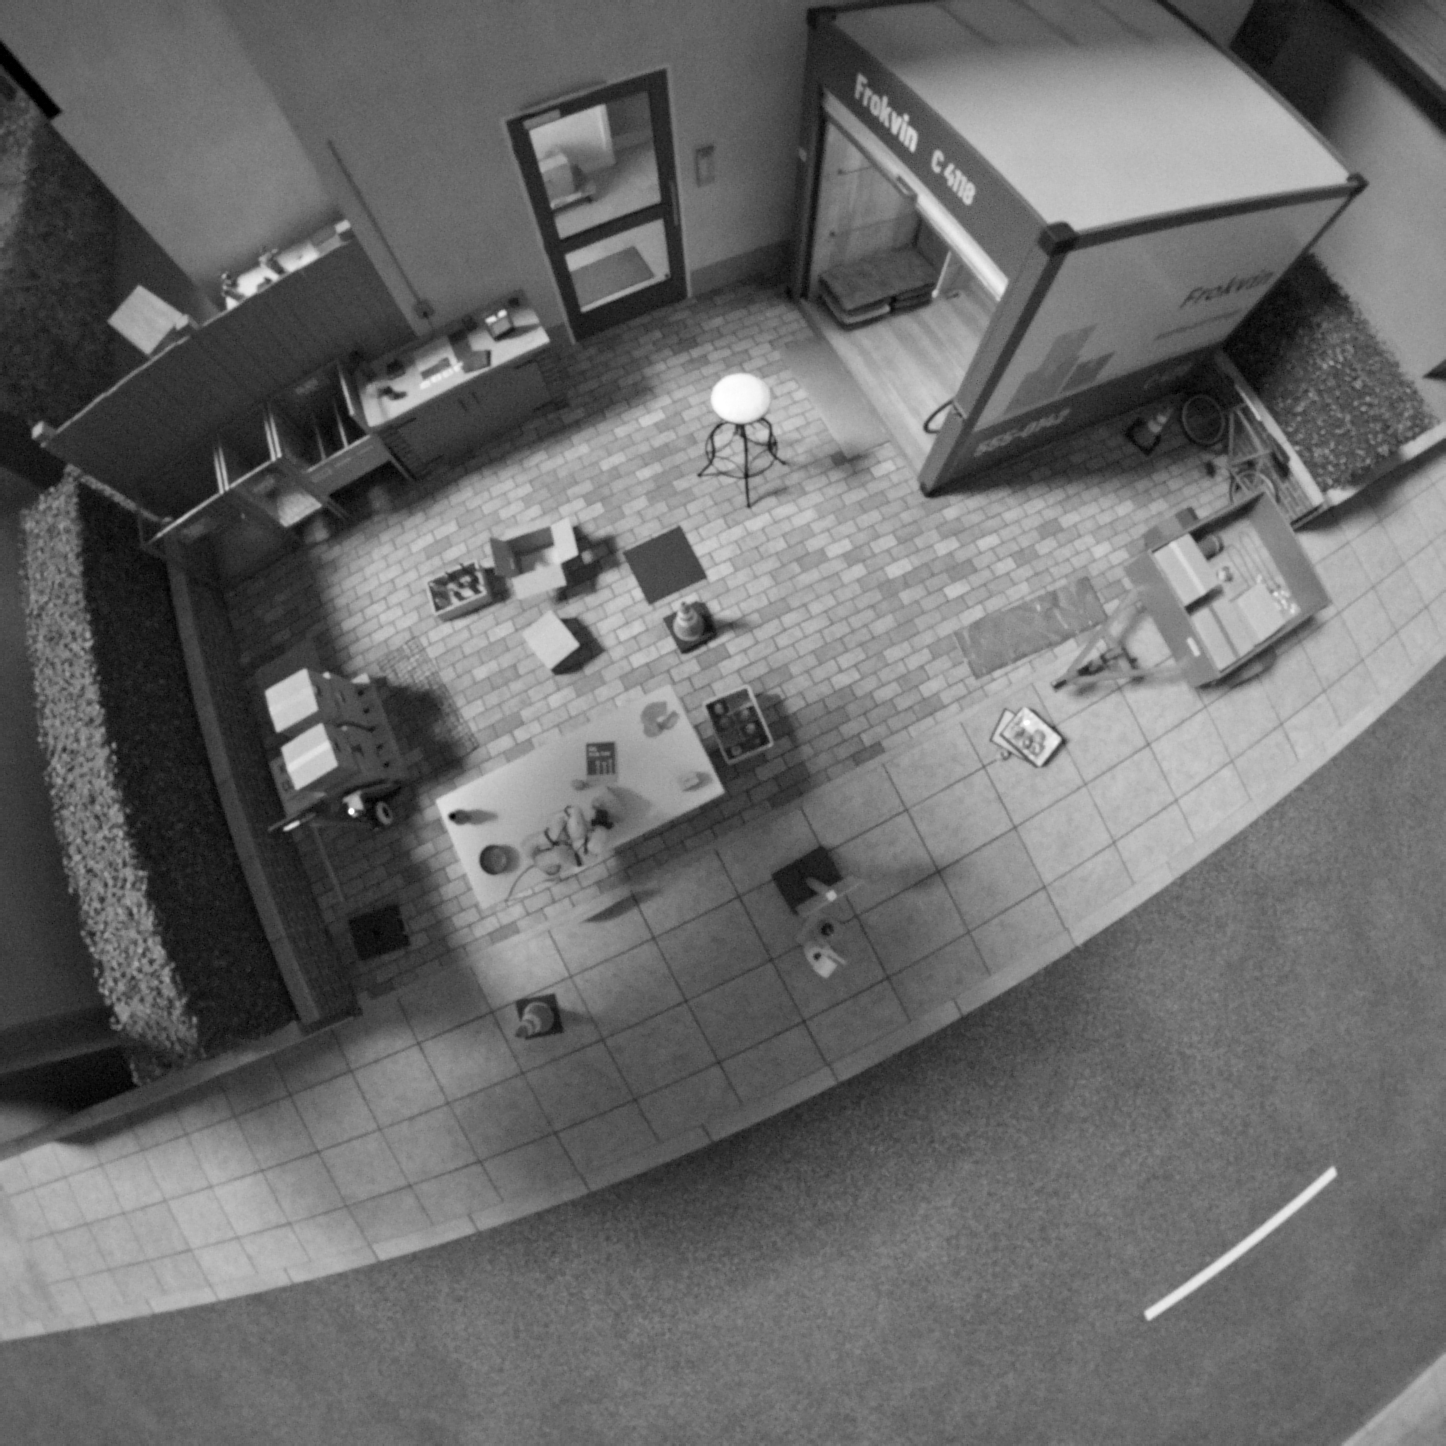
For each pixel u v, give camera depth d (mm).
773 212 4618
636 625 4673
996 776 4488
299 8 1921
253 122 3487
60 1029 2741
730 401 3948
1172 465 4930
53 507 3361
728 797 4468
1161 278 3055
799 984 4252
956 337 5094
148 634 3794
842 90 3006
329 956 4153
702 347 5085
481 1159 4018
